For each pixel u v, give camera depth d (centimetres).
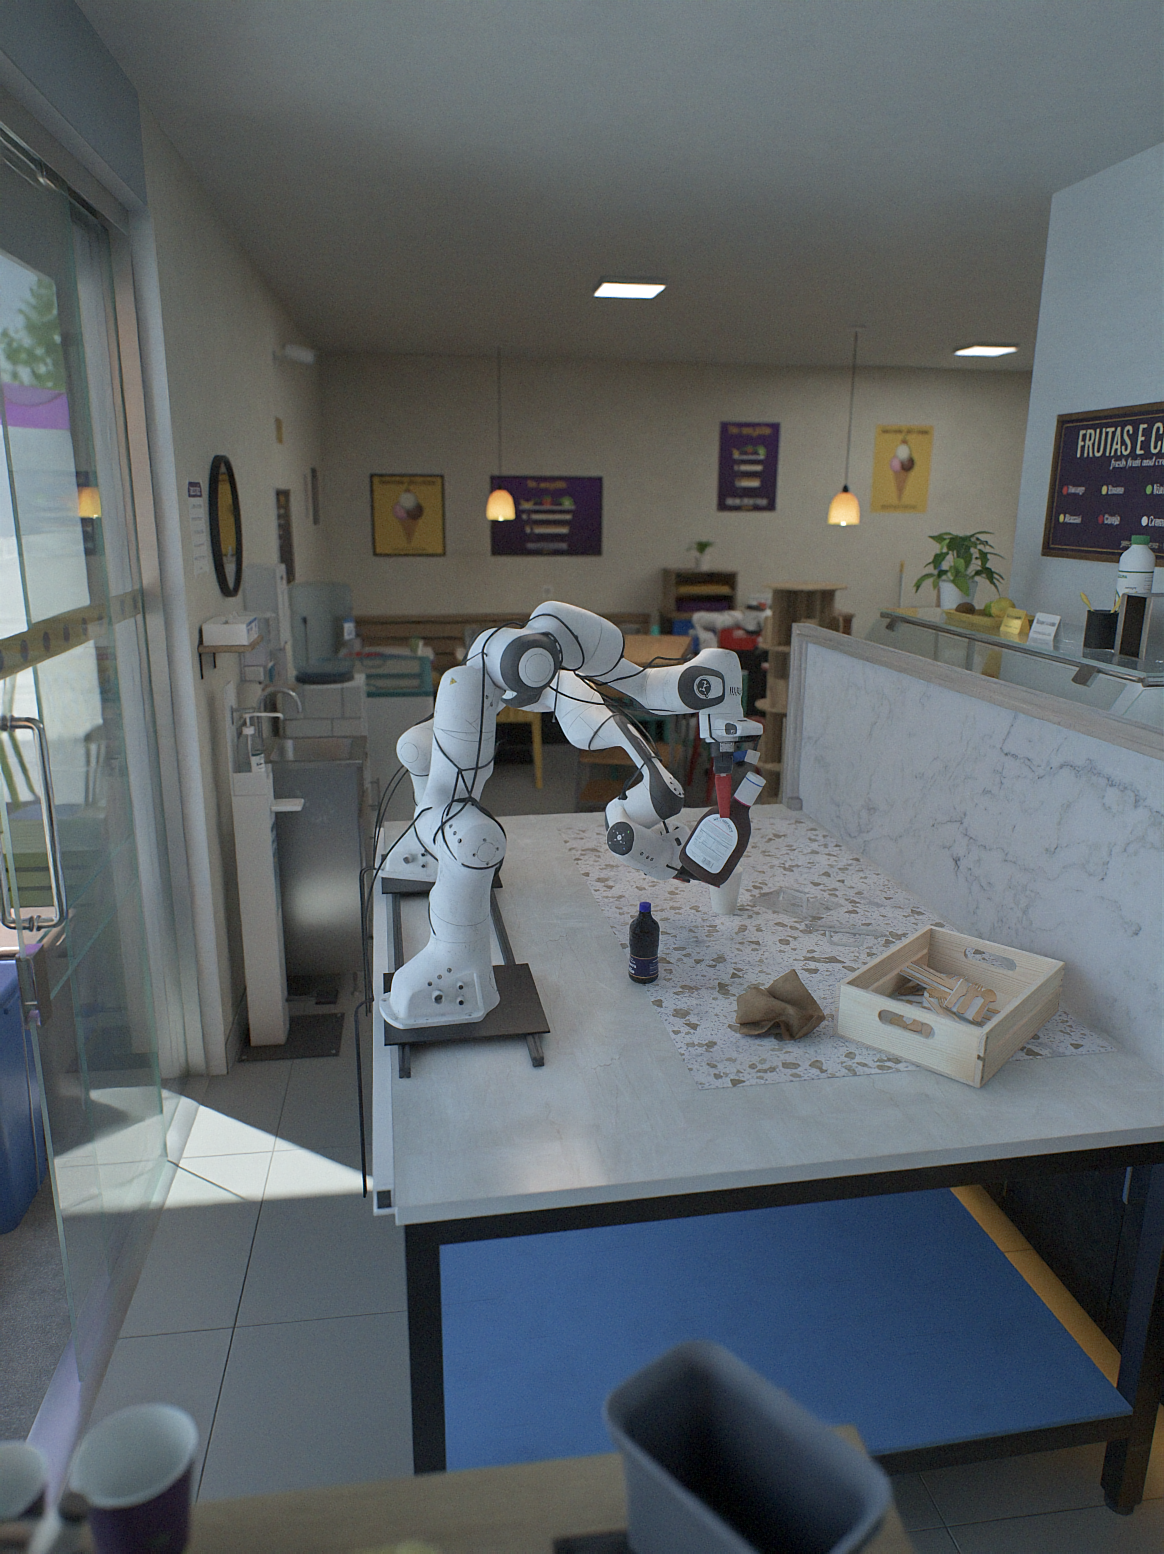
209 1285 247.3
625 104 268.2
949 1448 180.9
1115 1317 216.3
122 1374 222.1
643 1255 223.3
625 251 428.0
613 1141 164.4
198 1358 226.4
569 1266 220.0
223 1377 221.7
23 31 184.6
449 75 250.6
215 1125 310.0
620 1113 171.9
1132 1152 171.5
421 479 766.4
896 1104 175.0
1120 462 313.0
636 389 772.1
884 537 826.6
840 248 420.0
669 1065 186.5
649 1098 176.2
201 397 329.7
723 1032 197.9
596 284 489.2
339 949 383.9
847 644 293.1
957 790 247.2
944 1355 197.8
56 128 212.7
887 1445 178.9
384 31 227.1
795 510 811.3
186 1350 228.5
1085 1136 167.7
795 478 805.0
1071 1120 170.9
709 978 220.1
